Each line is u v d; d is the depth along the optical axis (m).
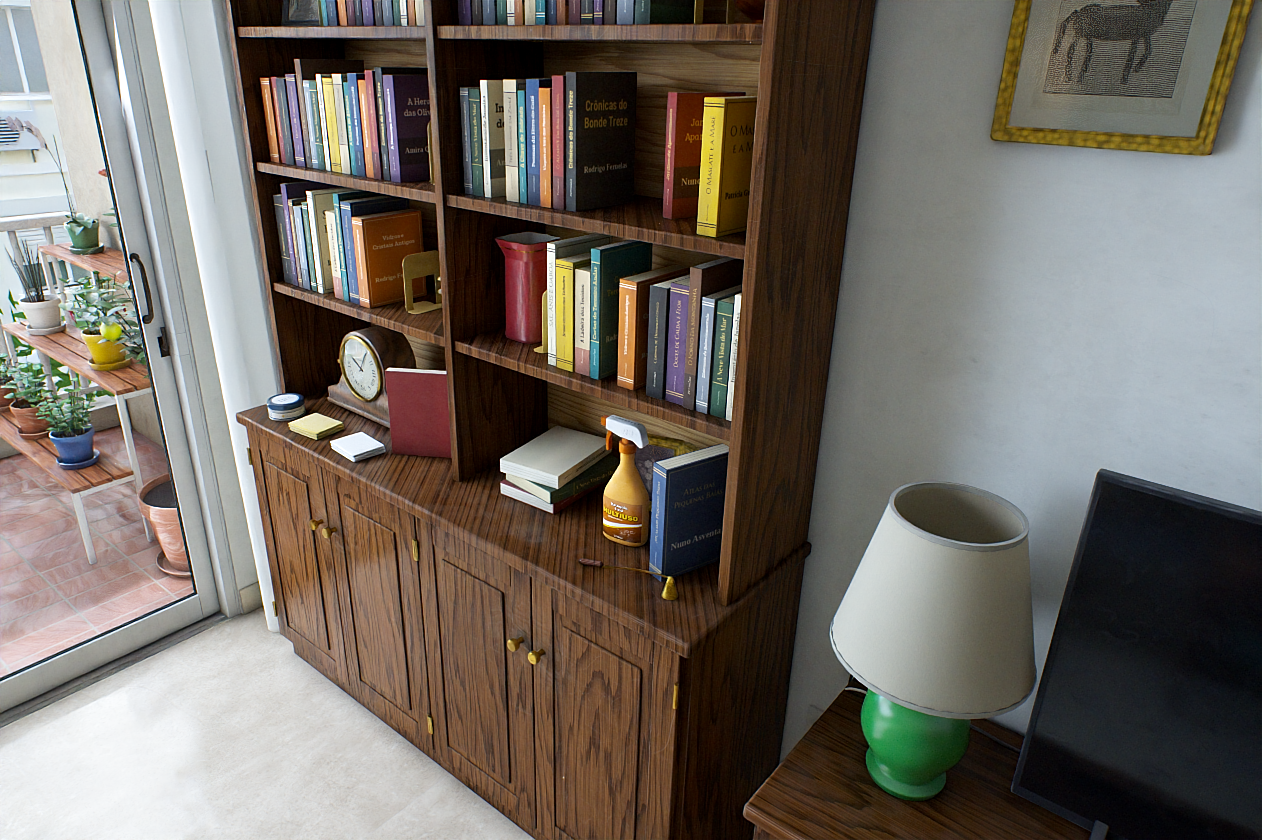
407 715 2.128
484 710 1.875
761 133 1.178
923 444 1.493
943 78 1.298
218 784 2.100
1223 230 1.131
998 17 1.227
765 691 1.738
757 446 1.408
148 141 2.157
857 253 1.469
